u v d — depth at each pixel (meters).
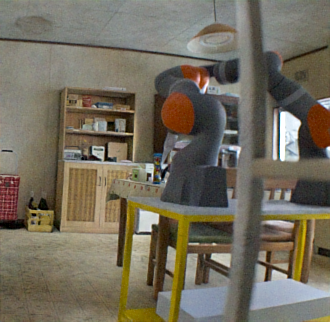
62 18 3.106
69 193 3.321
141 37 3.395
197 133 1.086
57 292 1.752
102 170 3.343
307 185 1.182
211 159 1.030
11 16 3.136
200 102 1.041
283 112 3.577
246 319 0.338
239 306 0.338
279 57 1.241
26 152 3.743
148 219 3.314
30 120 3.750
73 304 1.599
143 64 3.792
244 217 0.346
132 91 3.784
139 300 1.658
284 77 1.209
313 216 0.986
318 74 2.960
